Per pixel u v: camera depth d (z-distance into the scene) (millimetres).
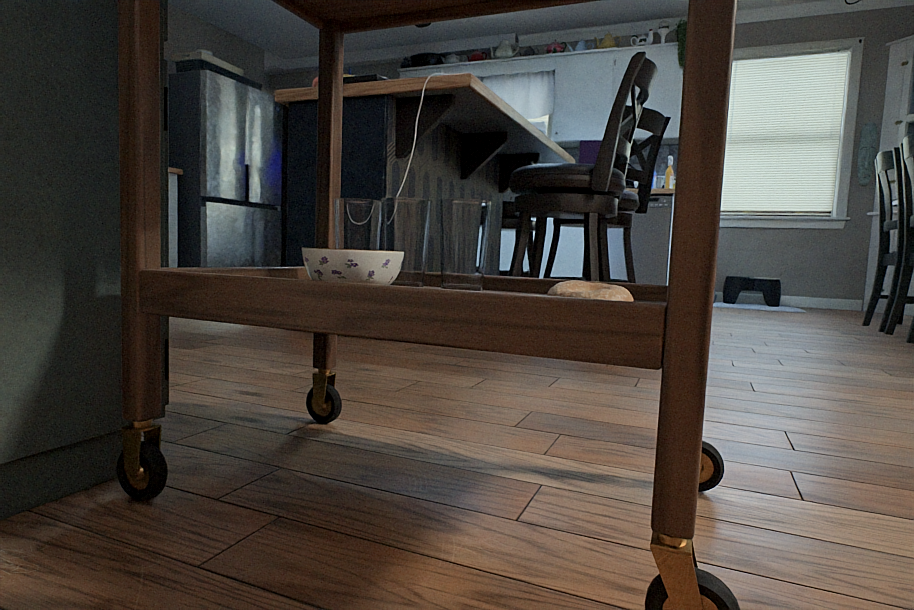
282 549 629
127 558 599
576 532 695
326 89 1021
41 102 666
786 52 4790
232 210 4915
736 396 1450
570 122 5208
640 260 4753
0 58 624
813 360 2066
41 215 674
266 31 5777
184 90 4673
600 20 5186
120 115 685
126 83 678
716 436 1106
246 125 4996
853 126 4635
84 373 736
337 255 629
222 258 4849
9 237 645
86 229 725
